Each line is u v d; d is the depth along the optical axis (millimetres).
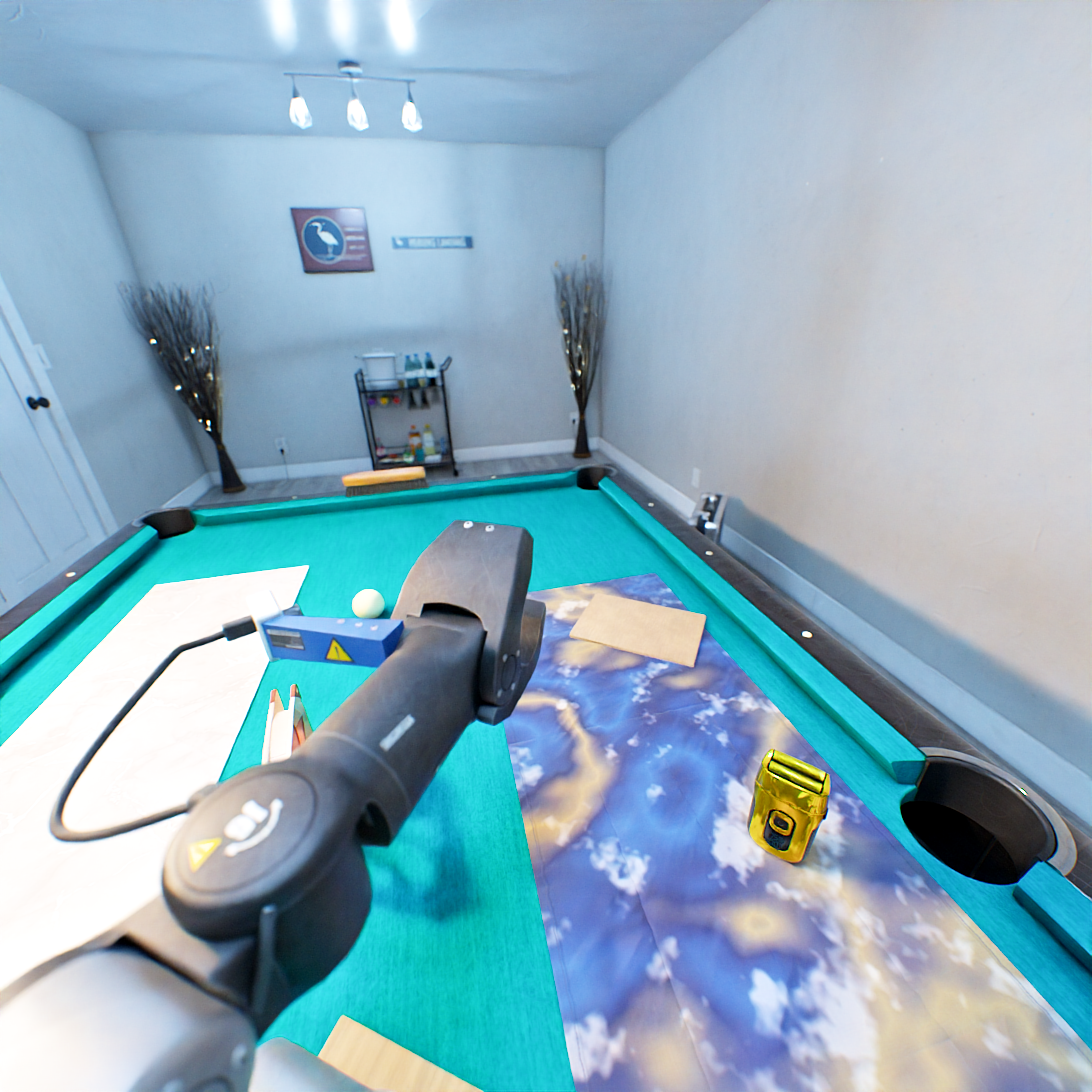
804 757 603
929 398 1544
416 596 323
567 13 1997
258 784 203
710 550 1026
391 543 1200
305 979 191
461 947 435
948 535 1542
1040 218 1216
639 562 1071
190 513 1332
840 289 1815
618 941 435
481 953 431
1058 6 1133
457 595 316
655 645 802
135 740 658
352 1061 364
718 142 2390
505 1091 354
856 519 1880
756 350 2317
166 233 3330
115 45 2114
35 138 2603
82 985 150
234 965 164
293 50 2204
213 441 3943
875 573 1827
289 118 2962
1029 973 406
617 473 1512
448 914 459
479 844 518
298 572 1073
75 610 941
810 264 1936
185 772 609
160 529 1338
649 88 2722
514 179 3651
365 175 3441
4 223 2329
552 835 524
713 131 2417
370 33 2091
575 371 4101
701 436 2894
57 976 152
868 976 407
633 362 3701
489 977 415
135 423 3145
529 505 1401
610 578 1013
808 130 1862
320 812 192
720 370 2621
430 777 253
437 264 3772
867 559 1854
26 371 2344
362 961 428
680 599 933
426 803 563
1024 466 1318
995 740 1470
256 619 305
